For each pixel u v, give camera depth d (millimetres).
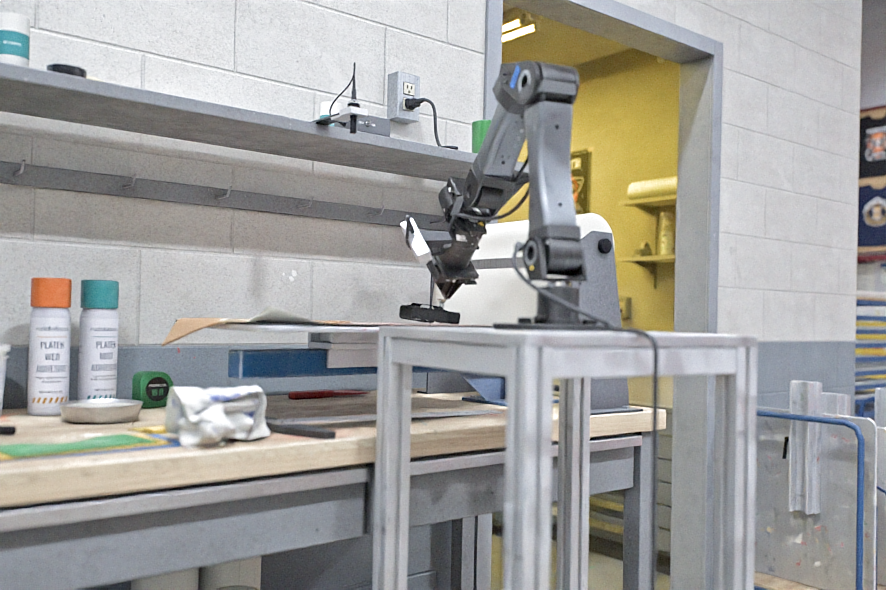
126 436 1221
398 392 1277
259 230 1906
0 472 977
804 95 3474
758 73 3249
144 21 1742
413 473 1360
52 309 1483
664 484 3534
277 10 1935
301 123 1668
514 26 4056
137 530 1106
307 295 1985
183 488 1134
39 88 1390
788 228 3398
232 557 1191
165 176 1769
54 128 1632
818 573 2875
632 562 1775
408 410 1278
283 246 1944
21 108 1534
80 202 1662
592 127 4836
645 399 3624
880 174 9520
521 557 967
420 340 1195
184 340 1796
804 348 3484
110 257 1699
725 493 1174
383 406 1283
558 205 1241
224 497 1153
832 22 3623
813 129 3523
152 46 1752
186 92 1798
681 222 3123
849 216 3732
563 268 1231
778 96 3343
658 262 4456
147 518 1114
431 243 1506
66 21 1646
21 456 1051
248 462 1173
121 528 1093
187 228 1799
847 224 3720
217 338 1843
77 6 1659
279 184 1938
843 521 2813
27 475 994
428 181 2218
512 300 1812
